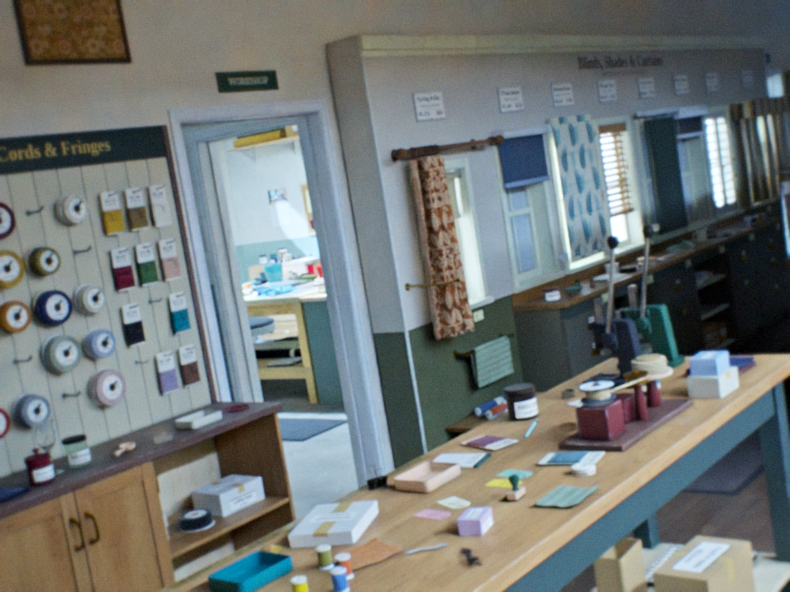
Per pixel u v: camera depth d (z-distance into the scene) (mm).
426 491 2627
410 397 5341
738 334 7856
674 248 7533
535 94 6398
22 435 3794
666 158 7709
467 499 2531
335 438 7186
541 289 6306
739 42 9000
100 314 4079
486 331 5851
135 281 4215
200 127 6038
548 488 2515
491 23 6460
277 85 4978
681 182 7786
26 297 3836
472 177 5827
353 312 5311
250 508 4253
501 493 2535
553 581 2325
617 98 7240
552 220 6446
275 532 2516
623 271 6684
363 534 2402
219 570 2227
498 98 6072
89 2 4171
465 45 5791
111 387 4055
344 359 5383
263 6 4947
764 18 10233
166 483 4331
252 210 12355
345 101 5238
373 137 5174
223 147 12438
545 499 2417
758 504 4708
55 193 3953
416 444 5375
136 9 4372
